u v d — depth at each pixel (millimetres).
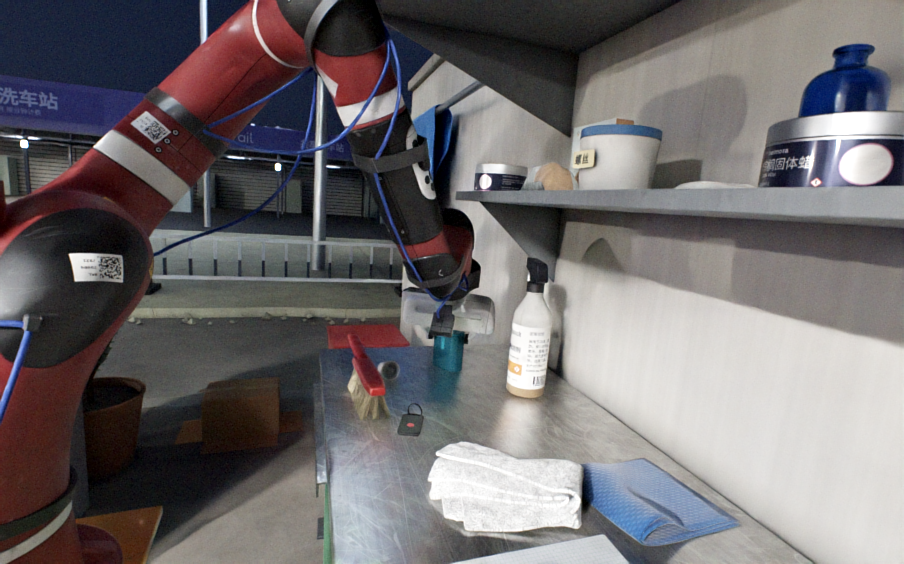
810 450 536
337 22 522
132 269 417
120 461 1984
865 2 491
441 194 2053
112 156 541
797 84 558
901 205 263
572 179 736
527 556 493
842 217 293
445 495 571
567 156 1054
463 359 1107
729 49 650
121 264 403
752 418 607
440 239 700
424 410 821
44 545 403
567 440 752
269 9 568
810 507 535
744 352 619
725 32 657
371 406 798
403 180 628
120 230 417
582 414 854
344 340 2205
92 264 380
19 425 357
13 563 380
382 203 654
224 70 604
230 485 1969
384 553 483
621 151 581
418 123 1960
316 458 721
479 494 565
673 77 750
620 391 862
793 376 557
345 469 626
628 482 618
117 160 541
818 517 527
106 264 389
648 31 807
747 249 618
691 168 711
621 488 589
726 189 374
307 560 1599
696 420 693
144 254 440
